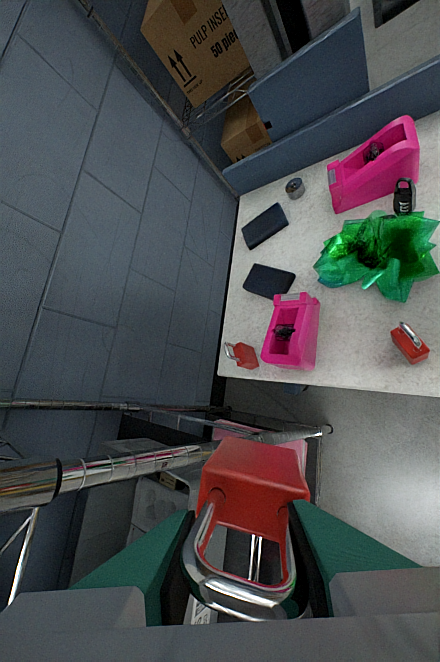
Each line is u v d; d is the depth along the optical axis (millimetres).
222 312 1193
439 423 721
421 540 684
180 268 982
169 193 946
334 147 424
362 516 772
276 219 460
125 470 237
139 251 832
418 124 368
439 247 315
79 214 681
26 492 172
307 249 425
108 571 53
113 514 565
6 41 564
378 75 1125
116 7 788
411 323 312
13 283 562
